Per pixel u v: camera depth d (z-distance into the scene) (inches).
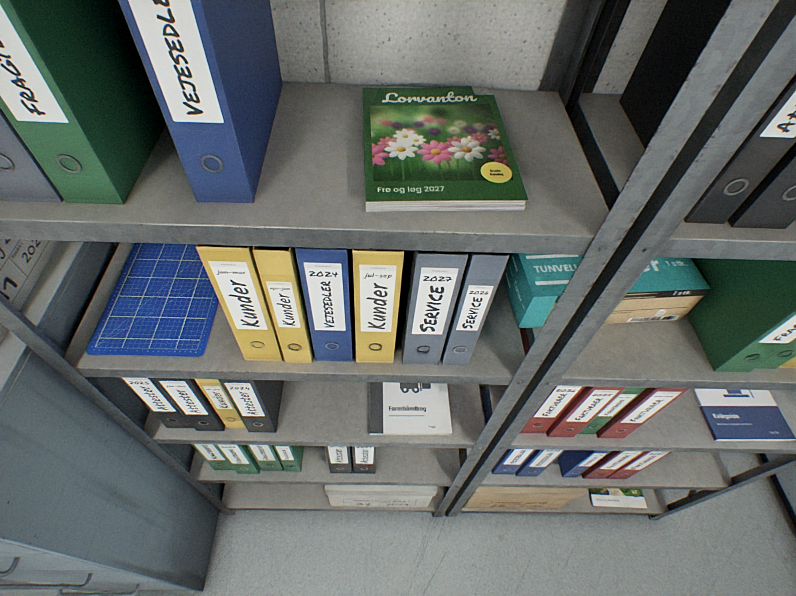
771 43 14.66
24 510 31.40
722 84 15.59
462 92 27.65
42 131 18.67
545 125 27.27
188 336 34.60
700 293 34.33
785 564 70.86
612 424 43.58
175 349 33.89
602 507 71.19
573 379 33.93
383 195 21.95
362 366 33.74
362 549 69.95
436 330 30.12
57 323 34.19
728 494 76.87
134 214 21.50
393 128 25.22
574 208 22.89
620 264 23.32
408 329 30.04
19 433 30.77
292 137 25.62
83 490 37.81
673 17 23.92
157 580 52.92
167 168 23.60
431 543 70.79
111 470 41.82
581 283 24.45
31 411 31.80
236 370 33.17
